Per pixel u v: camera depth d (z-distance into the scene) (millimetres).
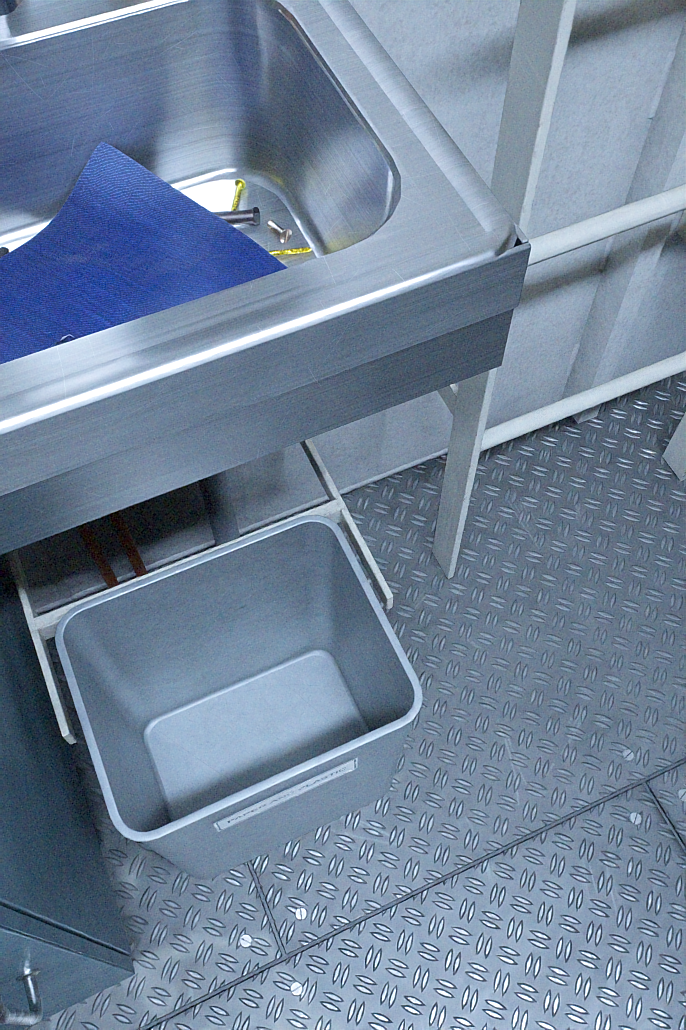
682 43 924
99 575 1284
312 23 560
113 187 635
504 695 1237
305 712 1223
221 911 1111
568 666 1256
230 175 673
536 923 1101
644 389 1482
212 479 1067
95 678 1019
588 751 1199
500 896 1115
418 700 883
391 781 1129
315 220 633
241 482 1244
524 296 1171
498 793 1175
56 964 781
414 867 1133
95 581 1292
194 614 1041
